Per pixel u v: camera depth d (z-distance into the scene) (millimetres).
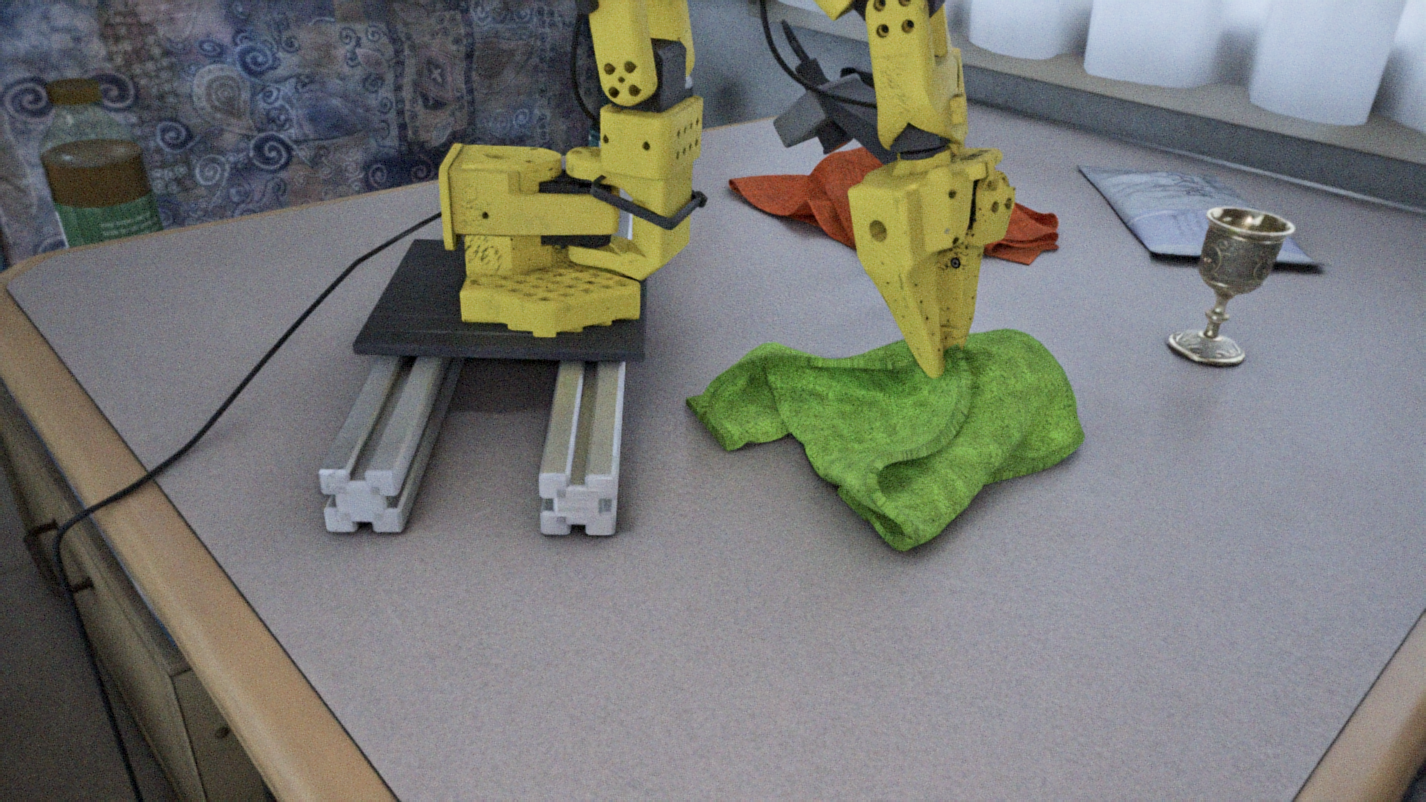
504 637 355
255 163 1261
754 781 307
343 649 346
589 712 328
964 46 1099
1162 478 469
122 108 1136
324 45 1255
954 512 420
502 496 428
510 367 529
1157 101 967
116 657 1093
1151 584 401
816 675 347
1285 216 822
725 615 371
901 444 451
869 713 334
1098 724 335
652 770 309
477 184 475
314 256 643
